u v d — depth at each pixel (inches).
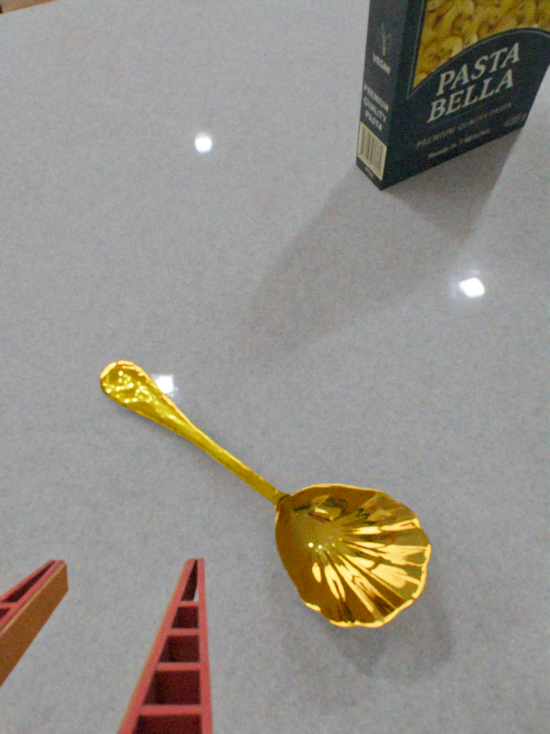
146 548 10.26
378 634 9.25
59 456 11.34
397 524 9.22
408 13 10.42
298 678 9.00
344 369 11.90
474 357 11.82
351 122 16.12
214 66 18.09
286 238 13.97
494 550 9.79
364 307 12.70
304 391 11.70
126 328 12.89
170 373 12.17
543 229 13.51
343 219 14.17
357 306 12.73
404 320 12.44
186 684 3.74
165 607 9.71
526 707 8.58
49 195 15.45
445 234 13.66
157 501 10.70
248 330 12.61
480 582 9.54
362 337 12.29
